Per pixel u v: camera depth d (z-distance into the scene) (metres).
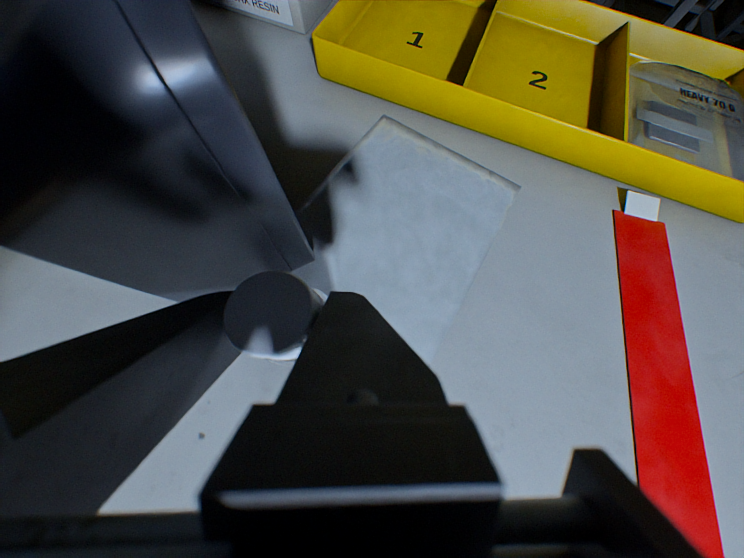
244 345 0.080
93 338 0.068
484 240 0.203
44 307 0.160
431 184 0.218
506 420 0.159
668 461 0.157
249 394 0.152
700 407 0.171
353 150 0.224
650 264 0.206
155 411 0.063
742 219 0.224
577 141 0.216
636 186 0.233
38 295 0.162
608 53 0.294
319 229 0.194
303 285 0.088
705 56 0.281
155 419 0.063
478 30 0.295
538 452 0.154
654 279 0.202
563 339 0.180
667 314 0.192
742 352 0.188
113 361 0.058
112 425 0.053
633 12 2.127
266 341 0.081
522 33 0.300
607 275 0.201
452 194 0.216
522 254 0.201
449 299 0.183
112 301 0.164
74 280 0.167
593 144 0.214
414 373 0.056
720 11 2.258
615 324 0.187
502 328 0.179
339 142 0.226
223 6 0.275
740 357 0.186
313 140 0.224
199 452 0.141
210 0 0.274
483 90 0.259
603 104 0.263
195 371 0.077
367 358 0.061
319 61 0.236
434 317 0.178
